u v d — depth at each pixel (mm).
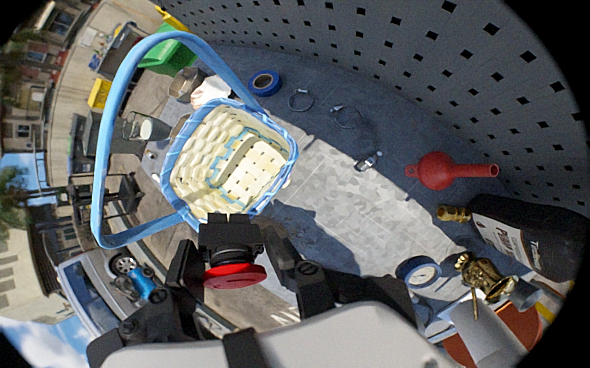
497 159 99
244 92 105
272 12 113
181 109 334
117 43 1027
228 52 265
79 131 1575
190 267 70
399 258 202
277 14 115
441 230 171
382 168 202
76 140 1639
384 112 186
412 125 173
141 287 1684
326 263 251
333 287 54
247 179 281
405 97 164
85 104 1596
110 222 3260
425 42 61
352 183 221
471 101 79
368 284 53
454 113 115
